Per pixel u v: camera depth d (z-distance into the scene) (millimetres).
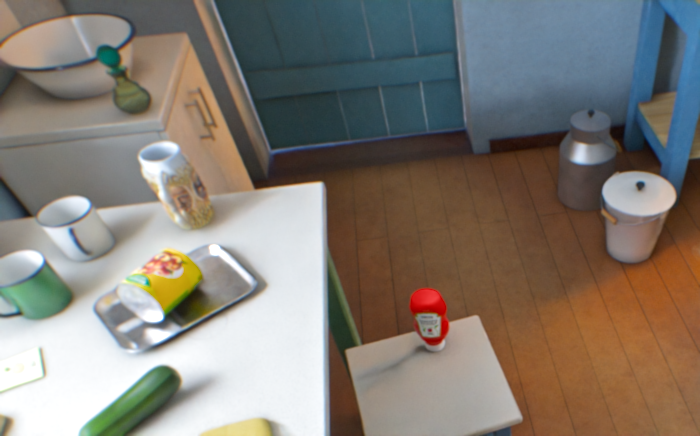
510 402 1244
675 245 2236
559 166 2311
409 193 2440
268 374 897
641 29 2258
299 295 1000
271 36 2268
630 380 1846
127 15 1953
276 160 2589
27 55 1500
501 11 2184
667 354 1910
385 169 2545
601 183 2278
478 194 2434
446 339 1352
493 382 1276
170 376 834
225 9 2168
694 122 2091
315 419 847
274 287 1012
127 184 1528
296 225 1113
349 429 1739
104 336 945
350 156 2606
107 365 908
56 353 923
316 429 836
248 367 905
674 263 2175
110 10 1933
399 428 1205
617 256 2169
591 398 1804
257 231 1103
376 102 2548
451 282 2117
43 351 926
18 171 1446
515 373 1864
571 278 2128
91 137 1421
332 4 2227
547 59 2357
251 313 974
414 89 2539
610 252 2188
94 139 1426
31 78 1416
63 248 1029
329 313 1377
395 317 2013
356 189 2458
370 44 2365
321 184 1192
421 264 2175
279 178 2507
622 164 2563
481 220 2331
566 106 2531
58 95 1465
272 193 1174
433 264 2175
